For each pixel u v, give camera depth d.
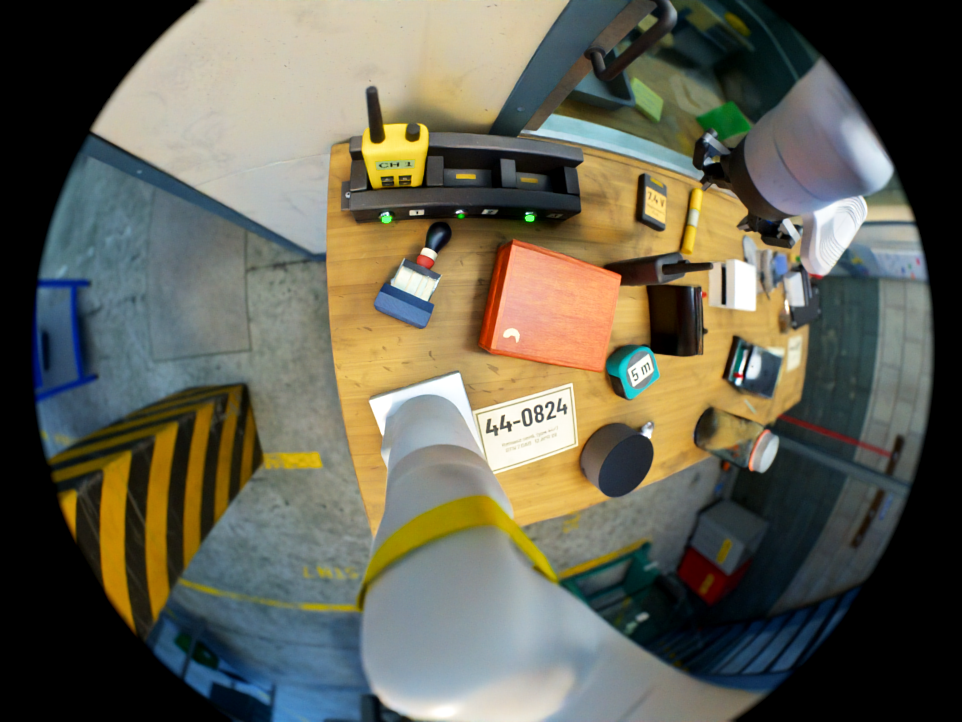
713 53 1.023
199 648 0.852
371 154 0.211
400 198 0.290
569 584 1.628
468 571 0.097
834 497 1.028
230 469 0.852
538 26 0.147
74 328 0.579
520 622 0.073
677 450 0.516
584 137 0.371
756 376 0.483
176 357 0.986
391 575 0.112
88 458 0.253
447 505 0.145
